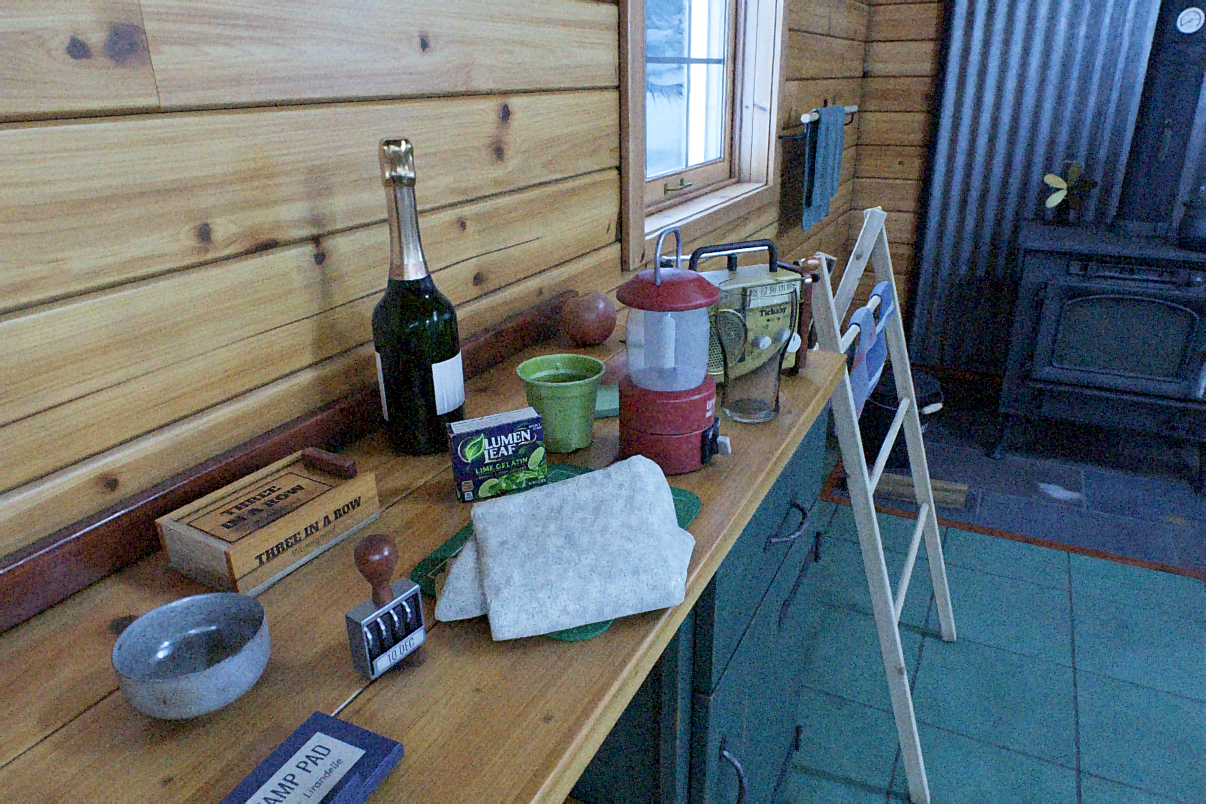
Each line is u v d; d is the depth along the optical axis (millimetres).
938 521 2311
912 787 1408
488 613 579
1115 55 2699
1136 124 2419
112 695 517
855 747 1546
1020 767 1487
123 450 661
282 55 736
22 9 540
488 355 1082
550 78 1144
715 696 794
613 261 1420
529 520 597
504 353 1116
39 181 568
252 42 705
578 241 1296
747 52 2076
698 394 762
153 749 474
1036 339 2464
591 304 1136
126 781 451
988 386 3279
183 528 624
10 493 588
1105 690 1666
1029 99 2869
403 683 523
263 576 621
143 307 655
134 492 674
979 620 1893
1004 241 3068
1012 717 1605
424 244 959
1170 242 2357
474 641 561
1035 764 1493
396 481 790
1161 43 2296
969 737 1562
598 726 499
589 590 552
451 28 938
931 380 2590
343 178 827
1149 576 2036
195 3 651
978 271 3147
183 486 693
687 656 755
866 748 1542
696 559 650
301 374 822
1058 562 2107
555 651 549
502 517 604
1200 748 1512
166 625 529
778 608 1013
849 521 2329
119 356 644
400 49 869
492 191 1064
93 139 597
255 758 466
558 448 836
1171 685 1672
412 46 885
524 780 448
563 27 1153
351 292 864
